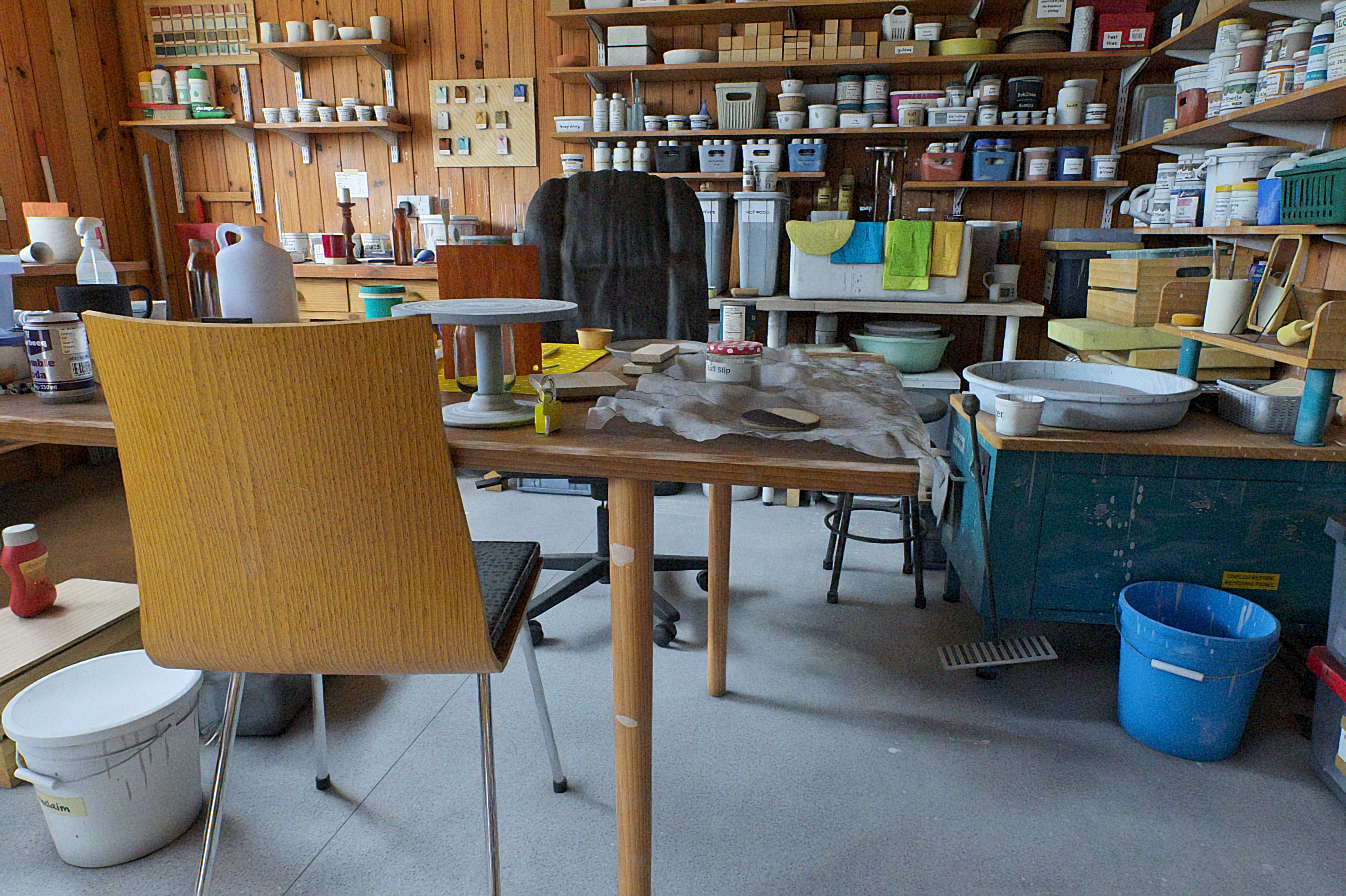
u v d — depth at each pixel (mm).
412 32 3405
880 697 1804
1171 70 2945
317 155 3614
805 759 1589
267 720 1636
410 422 877
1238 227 2032
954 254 2705
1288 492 1691
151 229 3852
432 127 3474
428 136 3500
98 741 1235
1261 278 1998
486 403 1011
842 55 2916
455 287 1267
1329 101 1840
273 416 850
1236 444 1671
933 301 2776
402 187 3577
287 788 1496
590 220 2340
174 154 3719
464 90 3401
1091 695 1817
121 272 3065
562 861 1327
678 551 2624
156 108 3492
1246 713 1578
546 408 933
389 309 1667
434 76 3433
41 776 1245
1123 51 2742
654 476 882
